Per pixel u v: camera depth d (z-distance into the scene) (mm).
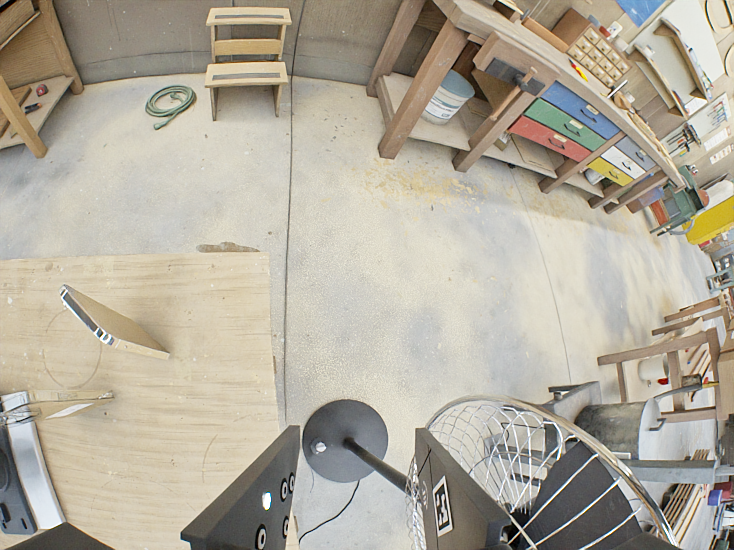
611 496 118
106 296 267
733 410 521
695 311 1866
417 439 101
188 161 1129
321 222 1235
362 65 1509
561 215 1918
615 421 740
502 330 1351
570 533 136
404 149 1559
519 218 1697
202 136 1193
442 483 64
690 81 1152
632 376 1332
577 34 1009
